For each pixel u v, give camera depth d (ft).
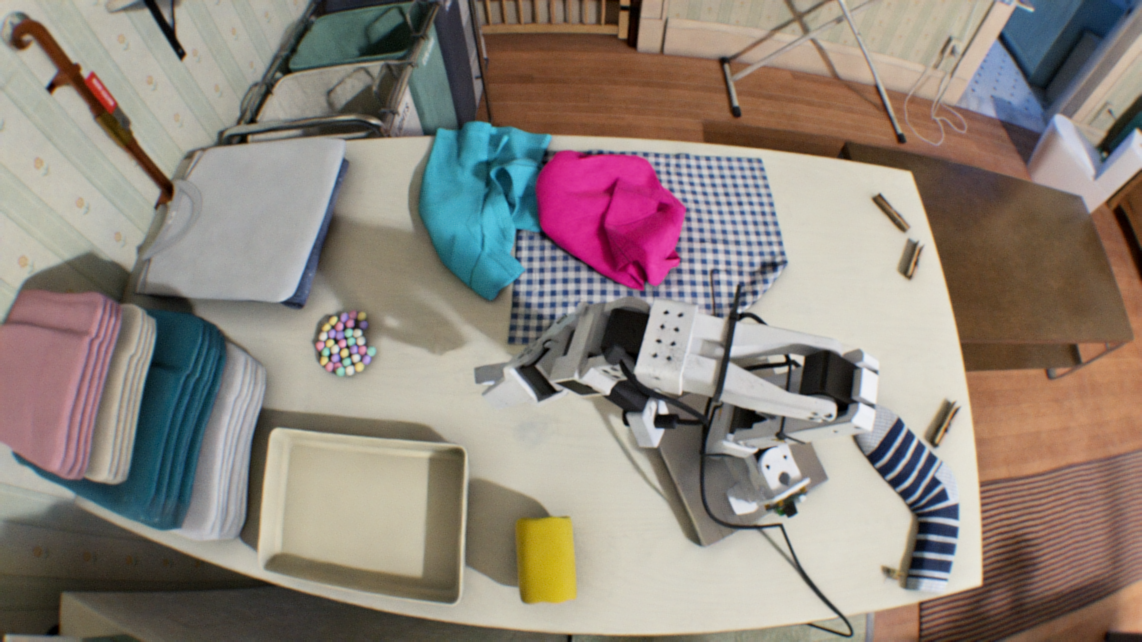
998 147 6.346
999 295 3.597
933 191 4.063
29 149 1.322
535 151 2.323
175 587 2.262
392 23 3.615
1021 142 6.456
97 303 1.127
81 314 1.107
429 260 2.113
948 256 3.762
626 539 1.653
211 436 1.537
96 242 1.852
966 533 1.565
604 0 6.182
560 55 6.833
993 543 3.921
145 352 1.308
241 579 3.006
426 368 1.918
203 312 2.027
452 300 2.035
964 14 5.117
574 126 6.215
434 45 3.643
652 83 6.564
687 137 6.137
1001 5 4.692
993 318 3.505
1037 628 3.404
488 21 7.057
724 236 2.144
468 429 1.821
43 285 1.505
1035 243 3.843
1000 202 4.046
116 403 1.150
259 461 1.750
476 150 2.288
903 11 5.421
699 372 1.029
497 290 2.014
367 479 1.728
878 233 2.160
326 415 1.837
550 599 1.414
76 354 1.043
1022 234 3.885
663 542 1.645
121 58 1.783
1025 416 4.511
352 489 1.711
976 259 3.752
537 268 2.087
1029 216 3.987
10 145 1.209
